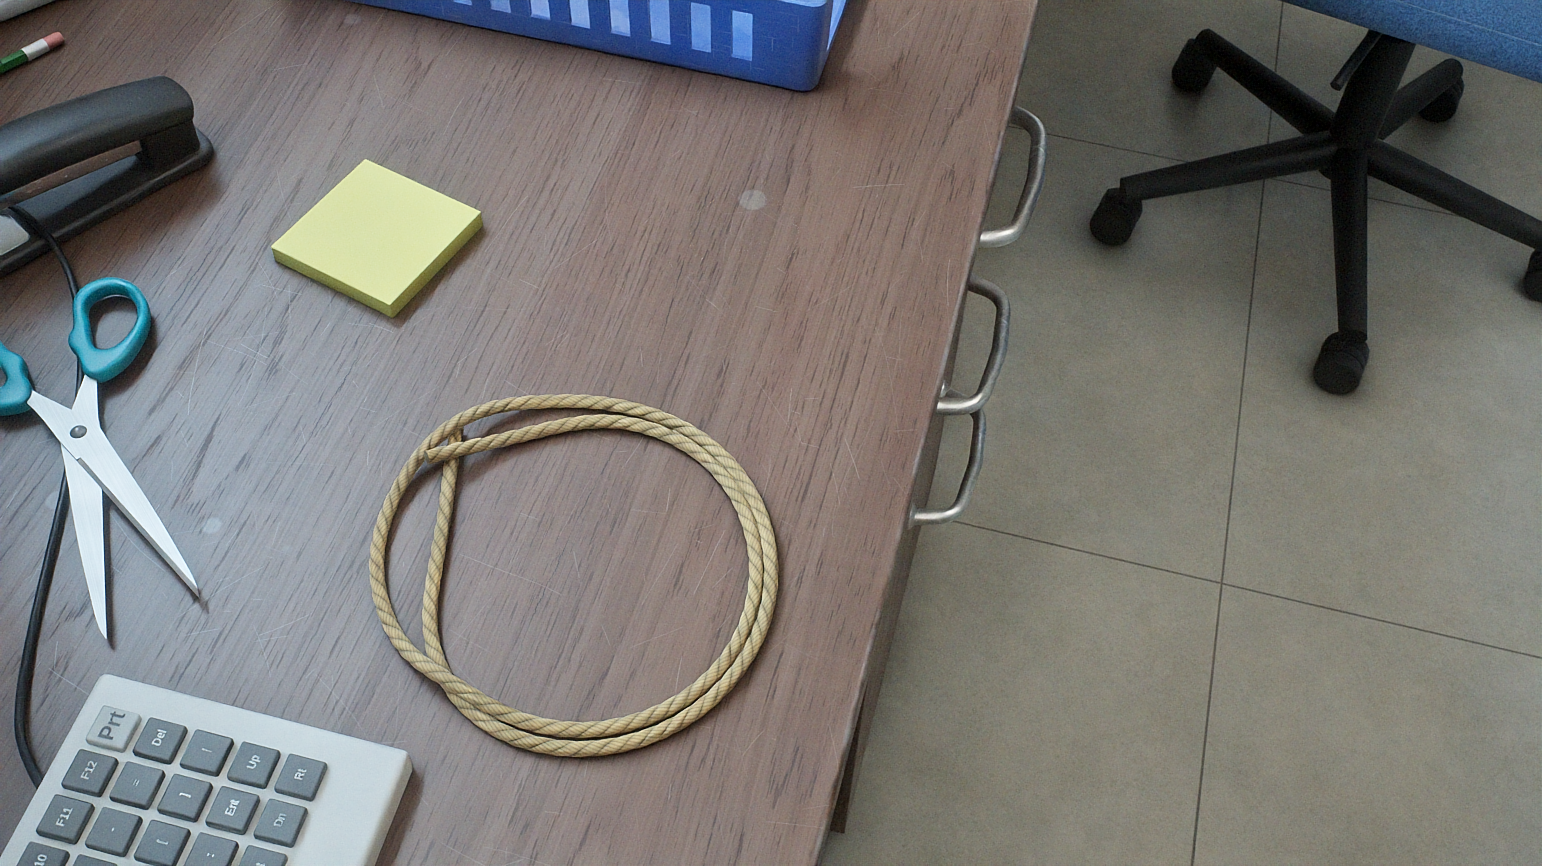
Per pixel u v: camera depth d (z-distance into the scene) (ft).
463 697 2.185
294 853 2.028
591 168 2.878
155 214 2.773
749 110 2.988
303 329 2.624
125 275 2.684
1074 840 4.673
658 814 2.128
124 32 3.065
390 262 2.677
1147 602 5.181
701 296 2.698
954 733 4.871
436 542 2.355
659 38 3.086
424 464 2.466
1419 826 4.736
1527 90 6.810
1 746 2.157
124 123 2.681
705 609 2.324
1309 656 5.078
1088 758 4.835
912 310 2.694
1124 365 5.794
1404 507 5.447
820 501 2.448
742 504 2.414
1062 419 5.632
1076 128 6.568
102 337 2.600
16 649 2.247
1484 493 5.495
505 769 2.160
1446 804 4.782
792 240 2.785
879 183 2.879
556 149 2.906
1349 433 5.636
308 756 2.107
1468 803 4.786
